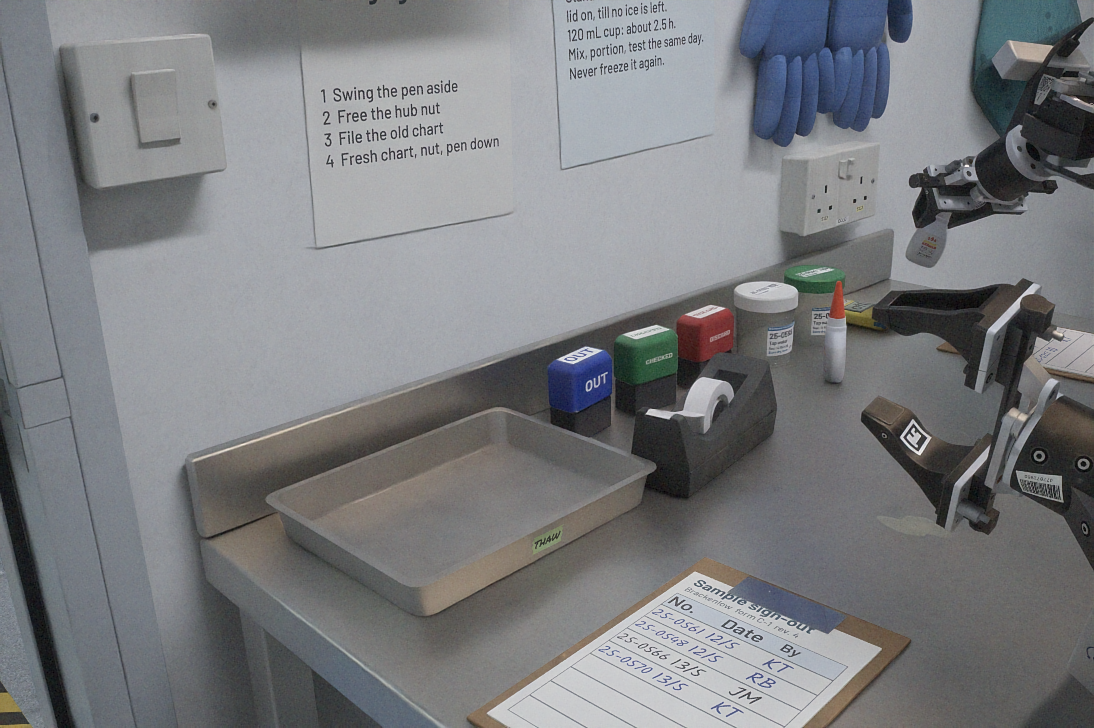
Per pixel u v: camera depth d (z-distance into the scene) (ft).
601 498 2.386
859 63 3.715
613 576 2.227
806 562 2.254
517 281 2.980
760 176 3.647
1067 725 2.003
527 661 1.955
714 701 1.806
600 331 3.180
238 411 2.467
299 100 2.386
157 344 2.290
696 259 3.510
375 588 2.174
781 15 3.360
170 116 2.087
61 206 2.051
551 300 3.090
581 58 2.942
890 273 4.314
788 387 3.218
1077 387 3.144
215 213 2.312
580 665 1.915
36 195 2.013
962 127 4.579
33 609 2.388
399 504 2.550
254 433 2.480
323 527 2.451
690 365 3.193
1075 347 3.436
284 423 2.532
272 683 2.464
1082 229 5.834
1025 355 1.689
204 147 2.162
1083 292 6.070
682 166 3.351
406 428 2.752
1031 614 2.038
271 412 2.529
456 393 2.842
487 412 2.847
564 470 2.701
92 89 1.981
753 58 3.470
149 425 2.321
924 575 2.188
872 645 1.941
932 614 2.053
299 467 2.550
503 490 2.604
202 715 2.592
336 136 2.469
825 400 3.111
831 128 3.879
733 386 2.838
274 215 2.412
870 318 3.698
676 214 3.386
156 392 2.314
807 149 3.804
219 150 2.186
